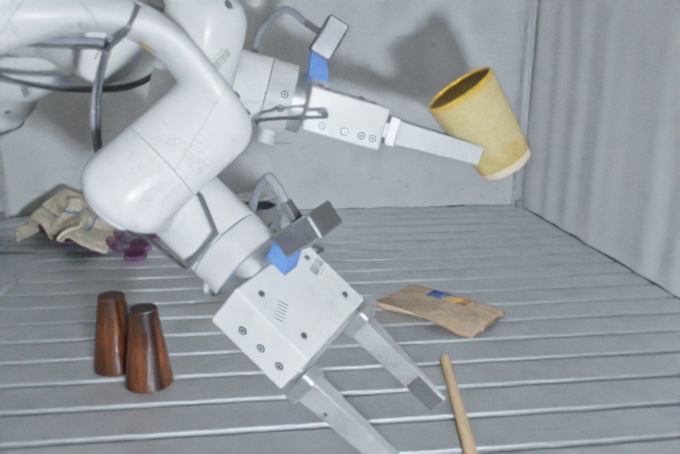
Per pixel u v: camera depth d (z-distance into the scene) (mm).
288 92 635
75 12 406
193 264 525
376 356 590
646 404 691
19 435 625
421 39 1490
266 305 503
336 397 494
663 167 1030
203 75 460
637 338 850
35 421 649
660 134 1033
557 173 1417
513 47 1520
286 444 613
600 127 1217
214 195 537
